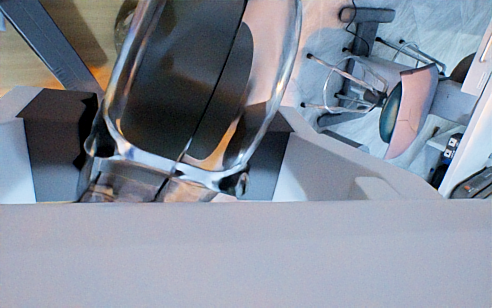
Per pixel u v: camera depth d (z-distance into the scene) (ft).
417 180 0.167
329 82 5.780
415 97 4.061
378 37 5.984
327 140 0.201
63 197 0.193
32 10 0.758
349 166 0.178
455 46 8.125
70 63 0.860
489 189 4.290
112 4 1.034
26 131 0.169
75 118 0.175
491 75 3.521
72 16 0.984
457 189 4.233
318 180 0.195
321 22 5.028
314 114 5.921
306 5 4.704
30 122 0.167
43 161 0.179
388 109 4.081
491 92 3.551
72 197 0.195
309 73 5.369
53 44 0.815
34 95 0.191
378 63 5.323
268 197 0.230
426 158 10.364
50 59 0.824
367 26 5.461
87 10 1.000
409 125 4.210
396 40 6.458
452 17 7.392
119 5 1.047
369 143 7.647
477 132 3.874
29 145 0.173
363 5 5.429
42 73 1.002
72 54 0.854
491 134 4.281
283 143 0.210
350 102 5.570
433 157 10.715
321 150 0.190
